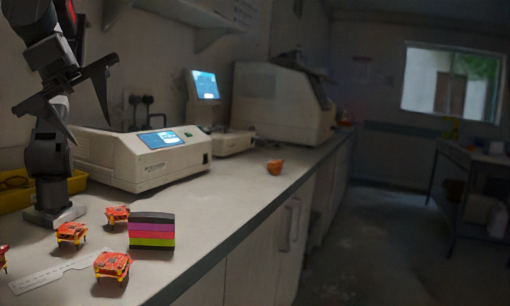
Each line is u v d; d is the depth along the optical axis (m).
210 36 1.365
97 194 0.648
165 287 0.362
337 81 4.624
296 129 1.543
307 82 1.483
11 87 0.668
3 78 0.642
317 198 2.296
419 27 3.941
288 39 2.677
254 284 0.811
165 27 1.193
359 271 1.994
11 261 0.346
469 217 2.289
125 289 0.341
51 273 0.340
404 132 4.283
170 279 0.376
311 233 2.138
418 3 3.494
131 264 0.398
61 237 0.399
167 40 1.222
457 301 1.588
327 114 1.706
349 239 2.506
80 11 0.814
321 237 2.325
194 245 0.475
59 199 0.483
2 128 0.663
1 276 0.310
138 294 0.336
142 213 0.444
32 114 0.360
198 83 1.243
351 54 4.459
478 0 2.865
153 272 0.387
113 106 1.024
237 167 1.020
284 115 1.558
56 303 0.290
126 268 0.353
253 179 0.891
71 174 0.490
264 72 1.568
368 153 4.586
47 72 0.350
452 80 3.971
